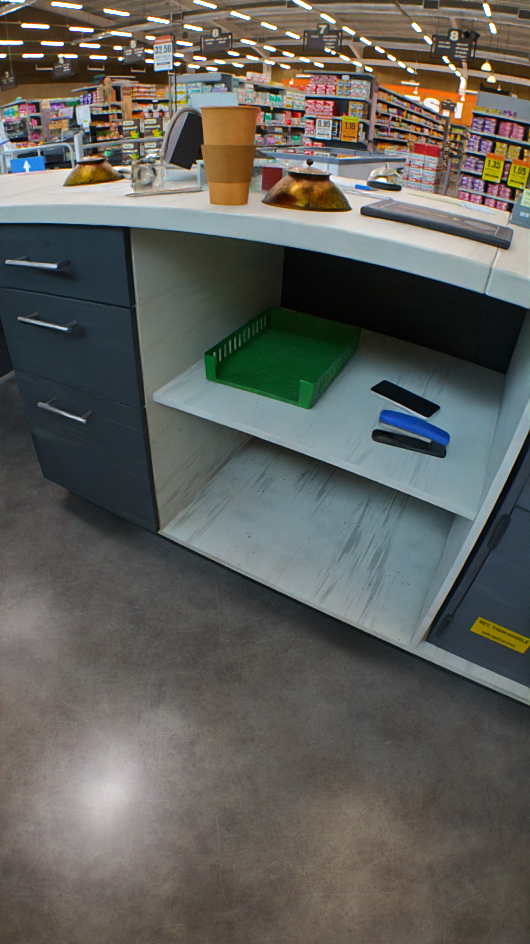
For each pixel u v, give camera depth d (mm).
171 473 1207
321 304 1305
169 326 959
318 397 980
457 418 961
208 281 1009
